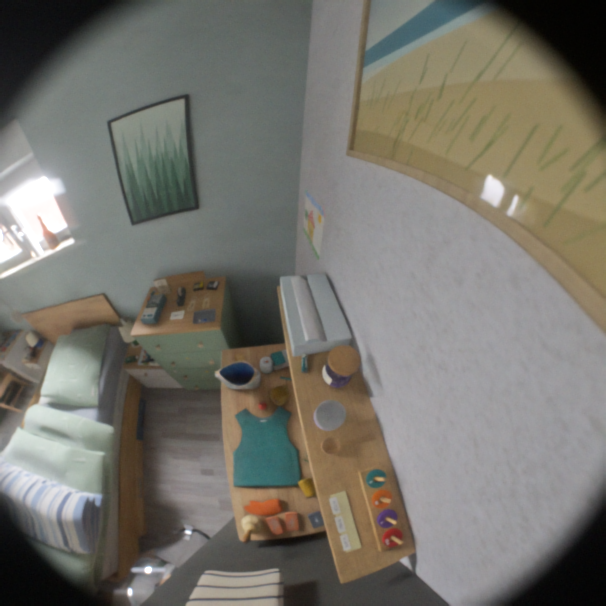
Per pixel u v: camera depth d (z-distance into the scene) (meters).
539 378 0.075
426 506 0.173
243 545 0.347
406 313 0.283
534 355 0.083
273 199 0.943
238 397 0.776
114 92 0.247
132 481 0.715
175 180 0.712
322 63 0.307
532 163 0.052
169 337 0.941
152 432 1.215
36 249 0.504
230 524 0.552
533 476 0.050
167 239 0.940
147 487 0.831
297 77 0.462
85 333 0.965
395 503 0.231
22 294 0.596
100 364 0.916
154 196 0.727
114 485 0.550
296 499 0.495
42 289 0.699
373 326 0.392
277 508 0.455
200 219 0.921
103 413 0.760
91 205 0.578
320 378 0.451
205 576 0.123
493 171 0.089
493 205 0.100
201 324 0.956
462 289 0.172
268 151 0.743
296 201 0.977
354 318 0.483
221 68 0.358
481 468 0.110
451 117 0.101
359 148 0.302
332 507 0.243
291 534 0.382
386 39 0.095
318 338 0.468
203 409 1.485
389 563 0.134
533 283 0.084
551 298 0.068
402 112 0.161
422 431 0.233
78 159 0.366
